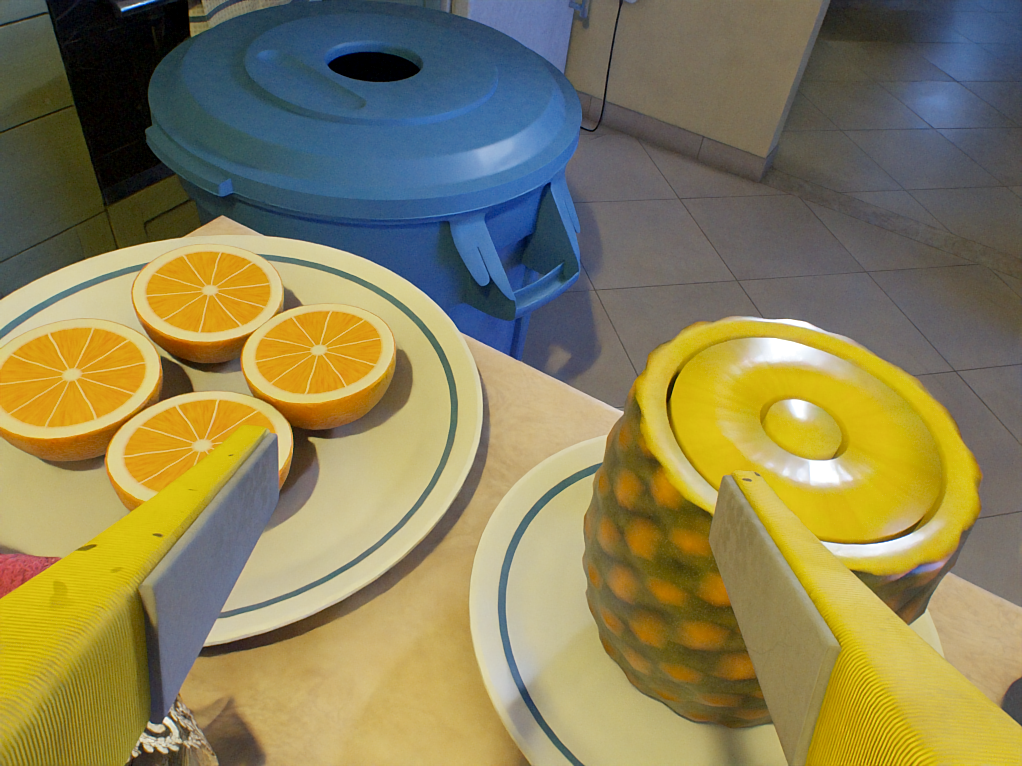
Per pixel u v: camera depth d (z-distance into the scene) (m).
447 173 0.942
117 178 1.345
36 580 0.060
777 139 2.499
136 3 1.170
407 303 0.453
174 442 0.333
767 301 2.061
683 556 0.236
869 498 0.236
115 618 0.059
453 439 0.384
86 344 0.366
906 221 2.439
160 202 1.447
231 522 0.080
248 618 0.305
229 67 1.040
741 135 2.457
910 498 0.238
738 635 0.240
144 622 0.064
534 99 1.071
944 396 1.869
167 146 0.952
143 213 1.425
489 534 0.347
